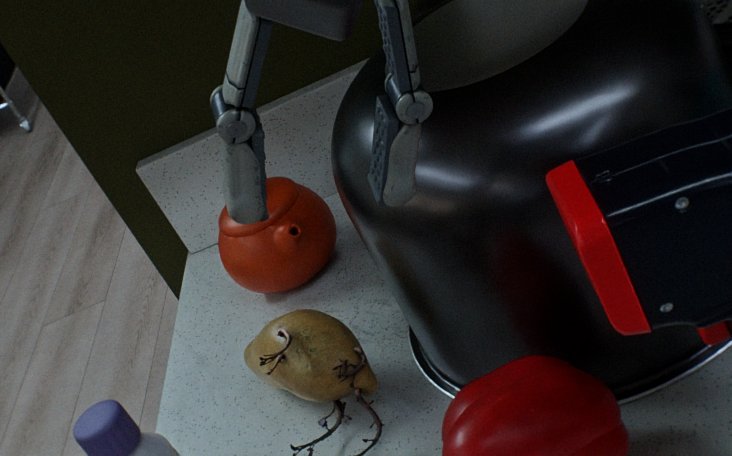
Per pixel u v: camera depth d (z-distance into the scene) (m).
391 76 0.355
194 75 0.850
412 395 0.649
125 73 0.847
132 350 2.638
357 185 0.572
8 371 2.833
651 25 0.534
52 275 3.178
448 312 0.578
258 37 0.318
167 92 0.857
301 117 0.852
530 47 0.542
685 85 0.525
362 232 0.595
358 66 0.838
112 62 0.842
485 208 0.522
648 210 0.383
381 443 0.628
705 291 0.402
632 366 0.566
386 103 0.356
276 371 0.648
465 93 0.538
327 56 0.844
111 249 3.140
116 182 0.897
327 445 0.648
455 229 0.533
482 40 0.572
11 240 3.527
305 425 0.672
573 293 0.541
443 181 0.528
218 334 0.799
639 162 0.402
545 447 0.492
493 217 0.522
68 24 0.826
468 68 0.553
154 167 0.872
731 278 0.400
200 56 0.842
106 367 2.629
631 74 0.516
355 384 0.629
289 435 0.671
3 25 0.825
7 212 3.742
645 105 0.513
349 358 0.630
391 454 0.617
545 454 0.492
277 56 0.843
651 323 0.407
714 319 0.408
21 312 3.075
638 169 0.399
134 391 2.490
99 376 2.611
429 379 0.649
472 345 0.586
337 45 0.840
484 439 0.490
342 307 0.755
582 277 0.536
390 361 0.684
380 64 0.611
